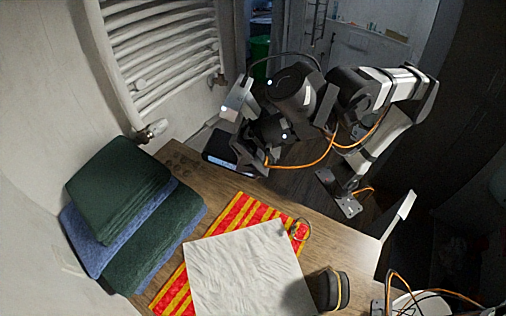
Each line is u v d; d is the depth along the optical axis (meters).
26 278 0.103
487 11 0.286
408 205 0.600
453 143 0.904
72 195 0.340
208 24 0.639
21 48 0.148
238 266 0.441
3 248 0.088
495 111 0.560
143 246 0.362
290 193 1.611
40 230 0.237
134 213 0.376
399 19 1.384
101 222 0.306
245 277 0.422
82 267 0.304
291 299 0.386
